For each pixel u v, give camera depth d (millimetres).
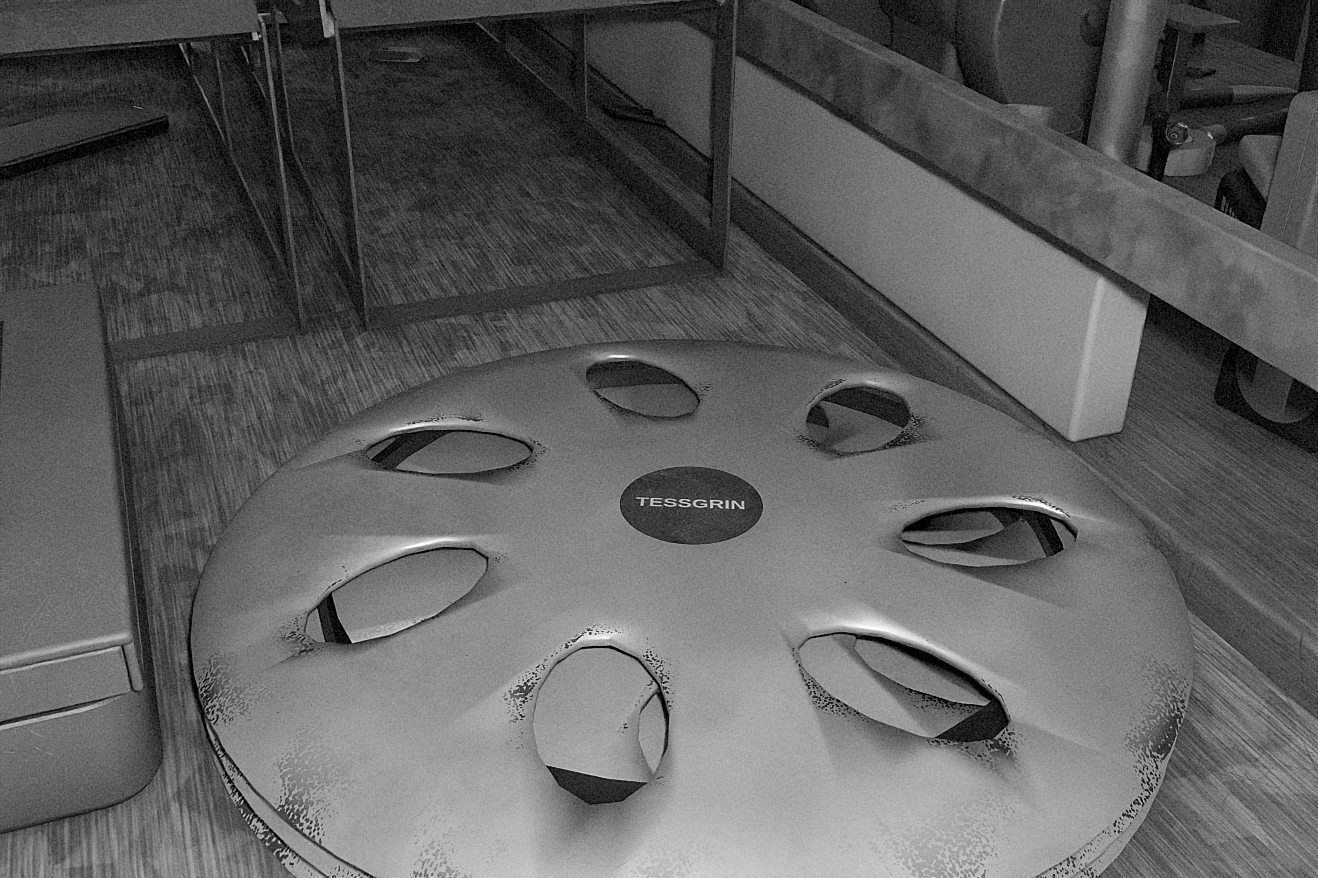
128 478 657
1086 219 602
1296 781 525
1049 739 477
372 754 468
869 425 686
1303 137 808
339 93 784
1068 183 609
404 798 453
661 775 454
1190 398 789
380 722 477
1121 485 707
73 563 507
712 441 626
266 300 894
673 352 724
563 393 679
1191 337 859
